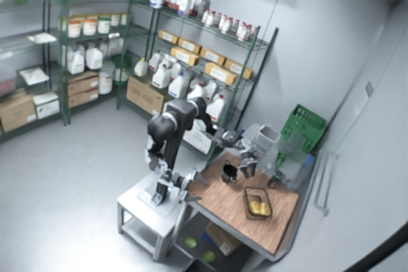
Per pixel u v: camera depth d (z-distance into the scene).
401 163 0.446
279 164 1.512
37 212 1.574
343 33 1.743
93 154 2.289
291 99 2.257
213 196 1.201
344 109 1.762
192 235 1.579
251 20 2.169
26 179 1.766
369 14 1.545
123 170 2.249
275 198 1.303
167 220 1.435
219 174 1.347
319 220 0.833
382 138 0.654
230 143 1.307
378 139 0.688
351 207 0.612
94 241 1.578
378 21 1.522
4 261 1.134
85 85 2.506
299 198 1.355
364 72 1.612
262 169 1.491
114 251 1.570
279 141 1.832
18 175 1.760
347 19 1.674
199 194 1.187
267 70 2.285
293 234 0.999
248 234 1.058
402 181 0.402
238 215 1.140
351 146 0.996
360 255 0.398
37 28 2.016
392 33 1.111
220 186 1.272
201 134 2.435
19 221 1.441
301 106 2.104
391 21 1.255
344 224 0.586
